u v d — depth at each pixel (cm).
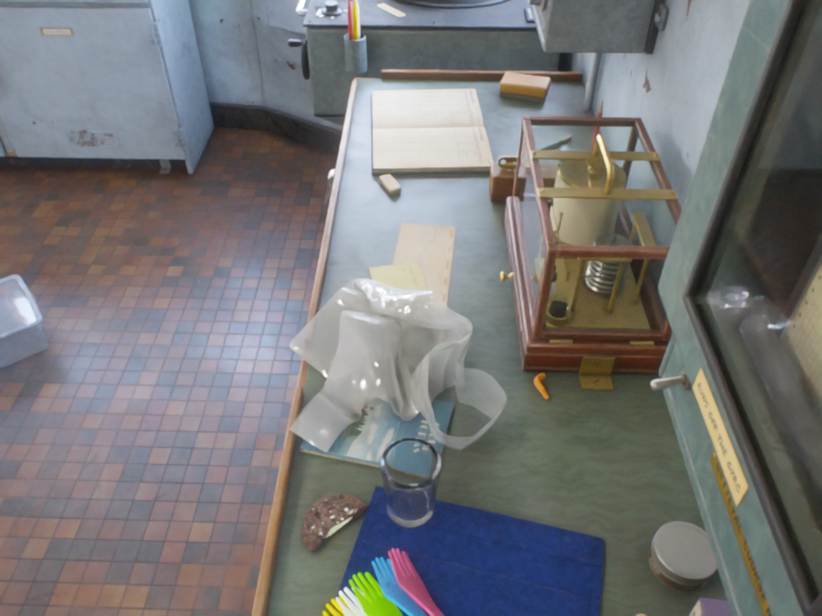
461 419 85.9
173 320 229.4
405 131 134.7
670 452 82.3
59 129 279.3
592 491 78.5
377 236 112.7
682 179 93.6
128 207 276.0
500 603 68.8
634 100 115.8
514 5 165.6
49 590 163.5
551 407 87.2
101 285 242.1
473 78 153.5
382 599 68.2
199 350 219.6
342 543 73.9
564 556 72.4
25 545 171.7
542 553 72.7
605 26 104.2
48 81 265.7
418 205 119.0
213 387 208.5
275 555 72.3
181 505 179.7
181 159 293.6
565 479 79.6
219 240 260.6
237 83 308.7
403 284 103.8
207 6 287.5
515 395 88.6
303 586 70.5
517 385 89.8
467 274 105.8
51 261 251.6
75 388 208.3
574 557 72.3
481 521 75.3
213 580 165.2
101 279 244.4
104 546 171.5
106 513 178.1
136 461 189.5
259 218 270.7
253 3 282.8
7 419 199.9
